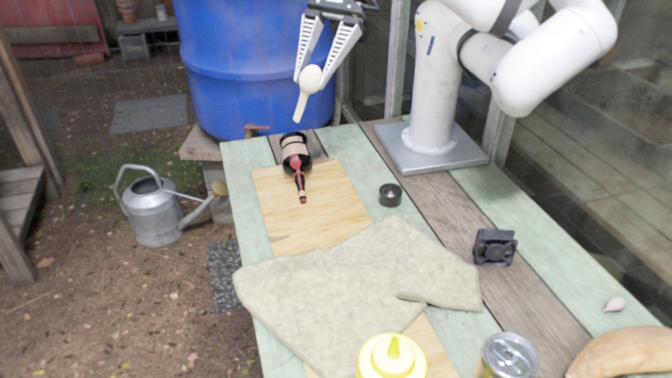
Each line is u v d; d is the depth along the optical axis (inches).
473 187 37.06
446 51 34.77
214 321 64.61
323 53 64.02
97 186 89.77
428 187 37.07
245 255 30.93
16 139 78.29
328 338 25.40
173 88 126.41
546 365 24.39
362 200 35.72
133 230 75.98
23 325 64.06
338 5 31.94
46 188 84.76
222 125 65.88
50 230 79.65
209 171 74.16
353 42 32.27
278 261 30.09
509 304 27.63
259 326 26.37
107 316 65.29
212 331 63.28
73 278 71.01
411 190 36.74
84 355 60.30
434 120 38.36
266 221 33.55
